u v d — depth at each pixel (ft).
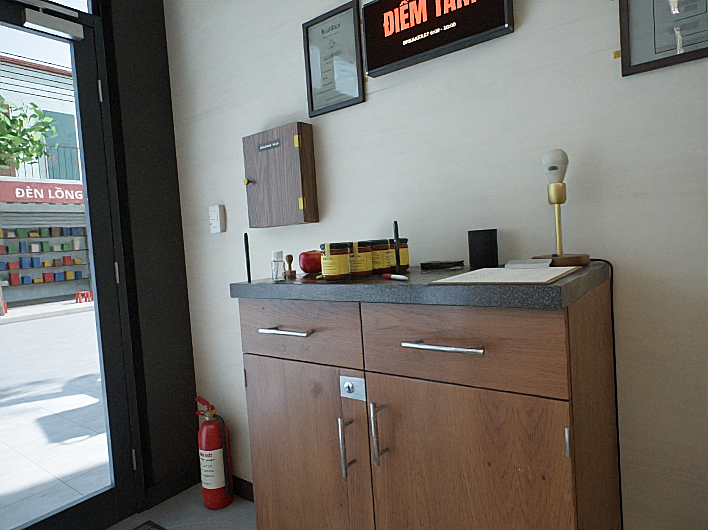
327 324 3.588
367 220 5.130
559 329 2.544
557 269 3.217
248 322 4.170
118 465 6.457
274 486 4.128
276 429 4.051
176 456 7.157
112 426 6.406
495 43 4.123
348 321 3.457
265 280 4.234
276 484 4.109
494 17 3.964
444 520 3.086
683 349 3.455
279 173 5.536
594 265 3.486
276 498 4.124
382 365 3.297
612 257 3.693
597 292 3.270
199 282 7.175
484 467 2.880
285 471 4.022
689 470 3.491
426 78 4.559
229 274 6.703
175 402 7.167
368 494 3.470
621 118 3.581
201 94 6.773
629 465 3.735
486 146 4.246
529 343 2.650
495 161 4.206
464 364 2.908
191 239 7.215
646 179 3.513
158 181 7.037
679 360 3.475
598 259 3.675
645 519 3.696
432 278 3.329
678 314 3.456
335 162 5.342
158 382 6.954
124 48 6.673
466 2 4.103
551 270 3.174
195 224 7.119
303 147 5.376
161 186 7.074
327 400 3.651
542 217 3.995
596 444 3.101
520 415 2.715
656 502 3.640
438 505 3.105
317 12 5.331
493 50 4.139
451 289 2.833
